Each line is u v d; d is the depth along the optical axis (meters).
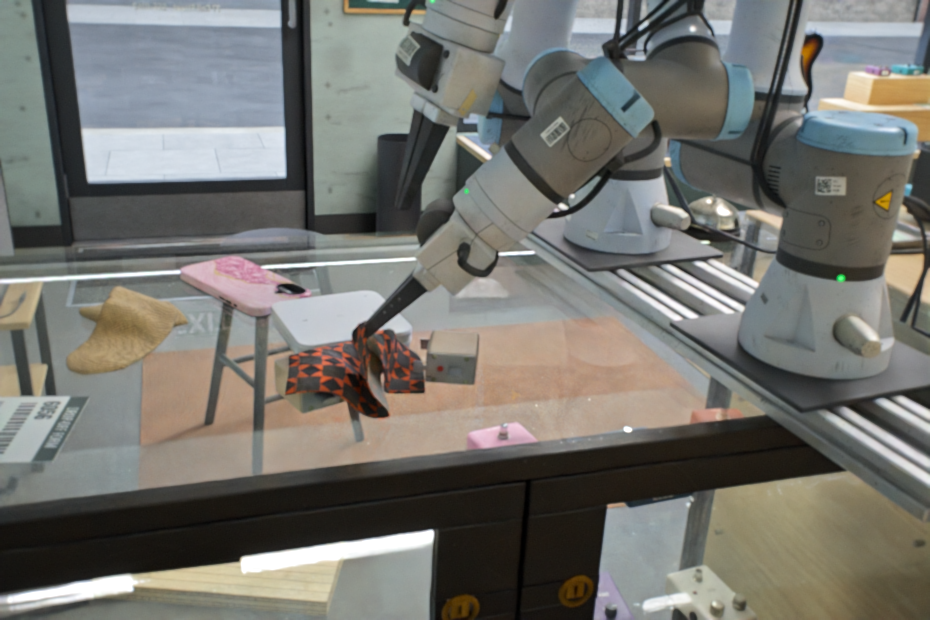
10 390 2.466
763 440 0.791
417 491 0.707
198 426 2.586
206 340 3.120
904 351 0.838
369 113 4.077
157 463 2.403
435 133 0.722
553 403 2.808
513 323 3.377
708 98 0.741
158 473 2.361
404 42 0.706
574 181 0.680
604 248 1.063
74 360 0.814
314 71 3.940
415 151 0.736
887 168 0.730
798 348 0.778
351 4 3.868
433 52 0.683
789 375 0.780
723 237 1.229
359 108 4.055
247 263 1.046
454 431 2.624
